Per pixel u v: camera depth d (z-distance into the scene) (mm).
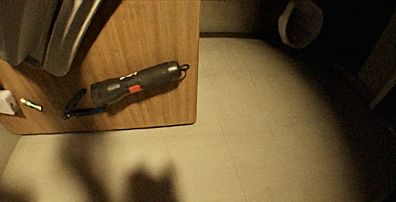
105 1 157
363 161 300
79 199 250
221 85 523
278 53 742
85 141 352
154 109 314
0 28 89
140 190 280
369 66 445
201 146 358
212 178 304
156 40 211
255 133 385
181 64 247
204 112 434
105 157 326
